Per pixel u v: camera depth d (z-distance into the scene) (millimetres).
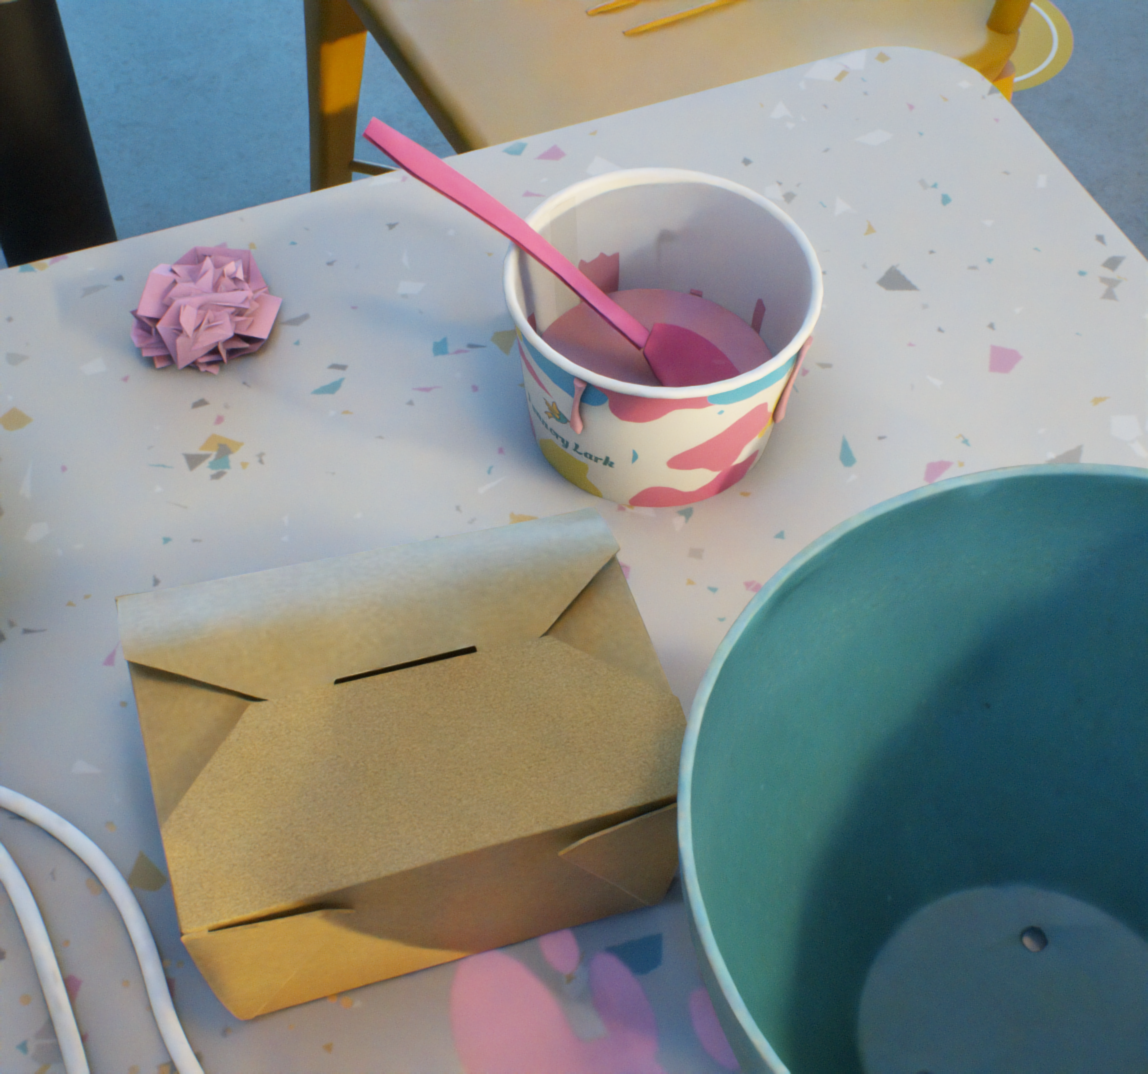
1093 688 443
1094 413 575
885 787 450
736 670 385
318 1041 444
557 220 545
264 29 1875
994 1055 440
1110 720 446
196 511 543
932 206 632
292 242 614
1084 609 431
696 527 543
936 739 450
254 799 406
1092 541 417
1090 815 457
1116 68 1867
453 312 596
